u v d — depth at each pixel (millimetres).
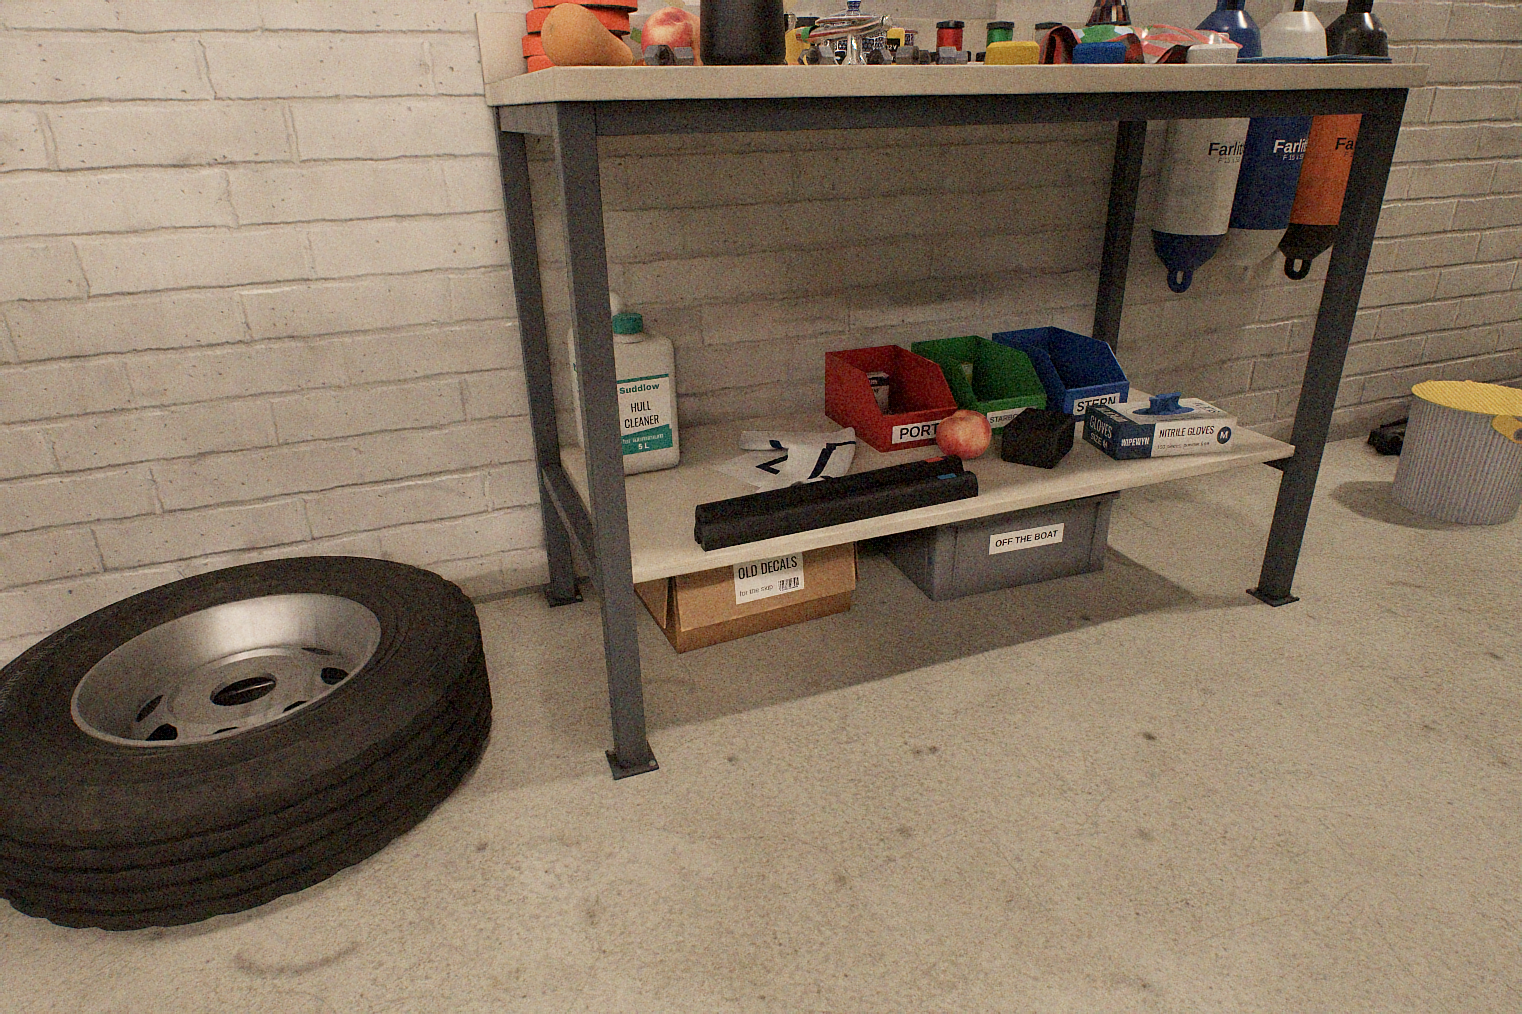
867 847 1165
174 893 1031
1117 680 1490
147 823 987
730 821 1212
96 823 985
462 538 1716
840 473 1497
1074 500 1738
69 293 1359
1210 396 2287
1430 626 1624
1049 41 1447
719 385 1793
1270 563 1699
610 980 994
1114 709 1420
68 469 1441
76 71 1270
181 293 1411
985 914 1065
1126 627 1640
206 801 1009
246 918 1079
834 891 1101
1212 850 1149
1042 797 1243
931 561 1715
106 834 985
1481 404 1960
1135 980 981
